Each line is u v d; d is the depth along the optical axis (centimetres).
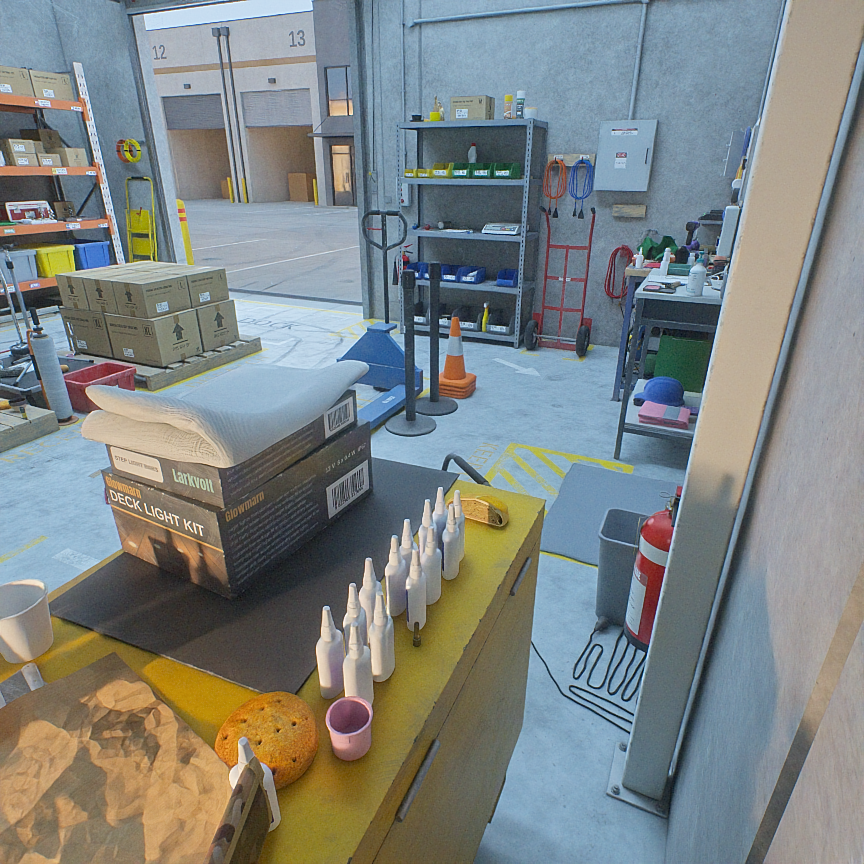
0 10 591.5
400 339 538.9
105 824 54.5
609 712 167.7
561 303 494.5
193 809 55.8
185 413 73.0
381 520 101.7
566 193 487.7
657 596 148.5
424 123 471.6
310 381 96.1
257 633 76.7
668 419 303.4
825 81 79.2
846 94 78.9
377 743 62.6
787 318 92.0
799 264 88.5
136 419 79.1
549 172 487.0
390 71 509.9
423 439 338.5
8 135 618.1
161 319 411.9
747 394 98.7
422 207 544.8
